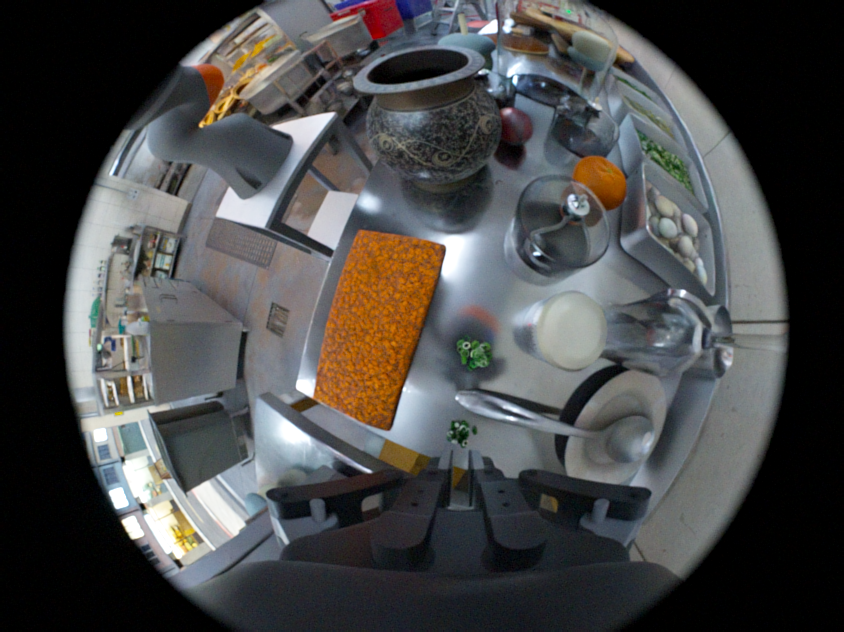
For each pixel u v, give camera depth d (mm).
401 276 216
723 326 80
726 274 82
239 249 1420
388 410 220
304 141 399
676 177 116
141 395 1447
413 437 224
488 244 210
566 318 140
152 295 723
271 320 1356
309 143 394
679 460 104
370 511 77
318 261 1244
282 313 1346
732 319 79
